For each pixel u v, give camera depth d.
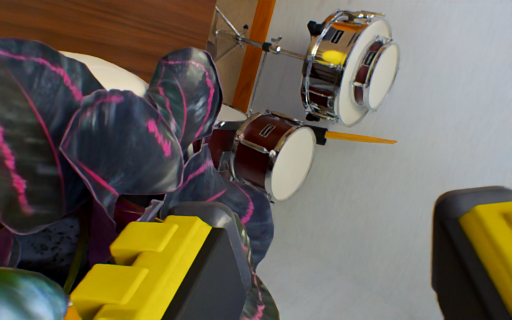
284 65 1.742
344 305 1.437
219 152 1.270
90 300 0.059
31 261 0.226
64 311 0.164
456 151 1.368
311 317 1.319
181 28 0.386
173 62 0.235
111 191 0.206
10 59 0.162
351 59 1.143
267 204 0.304
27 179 0.162
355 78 1.180
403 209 1.485
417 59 1.421
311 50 1.169
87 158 0.175
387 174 1.511
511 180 1.280
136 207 0.238
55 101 0.176
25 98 0.164
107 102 0.171
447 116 1.377
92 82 0.193
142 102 0.191
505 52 1.267
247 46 1.834
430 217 1.431
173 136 0.206
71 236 0.241
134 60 0.358
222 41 1.700
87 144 0.169
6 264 0.166
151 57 0.371
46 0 0.283
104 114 0.173
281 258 1.640
